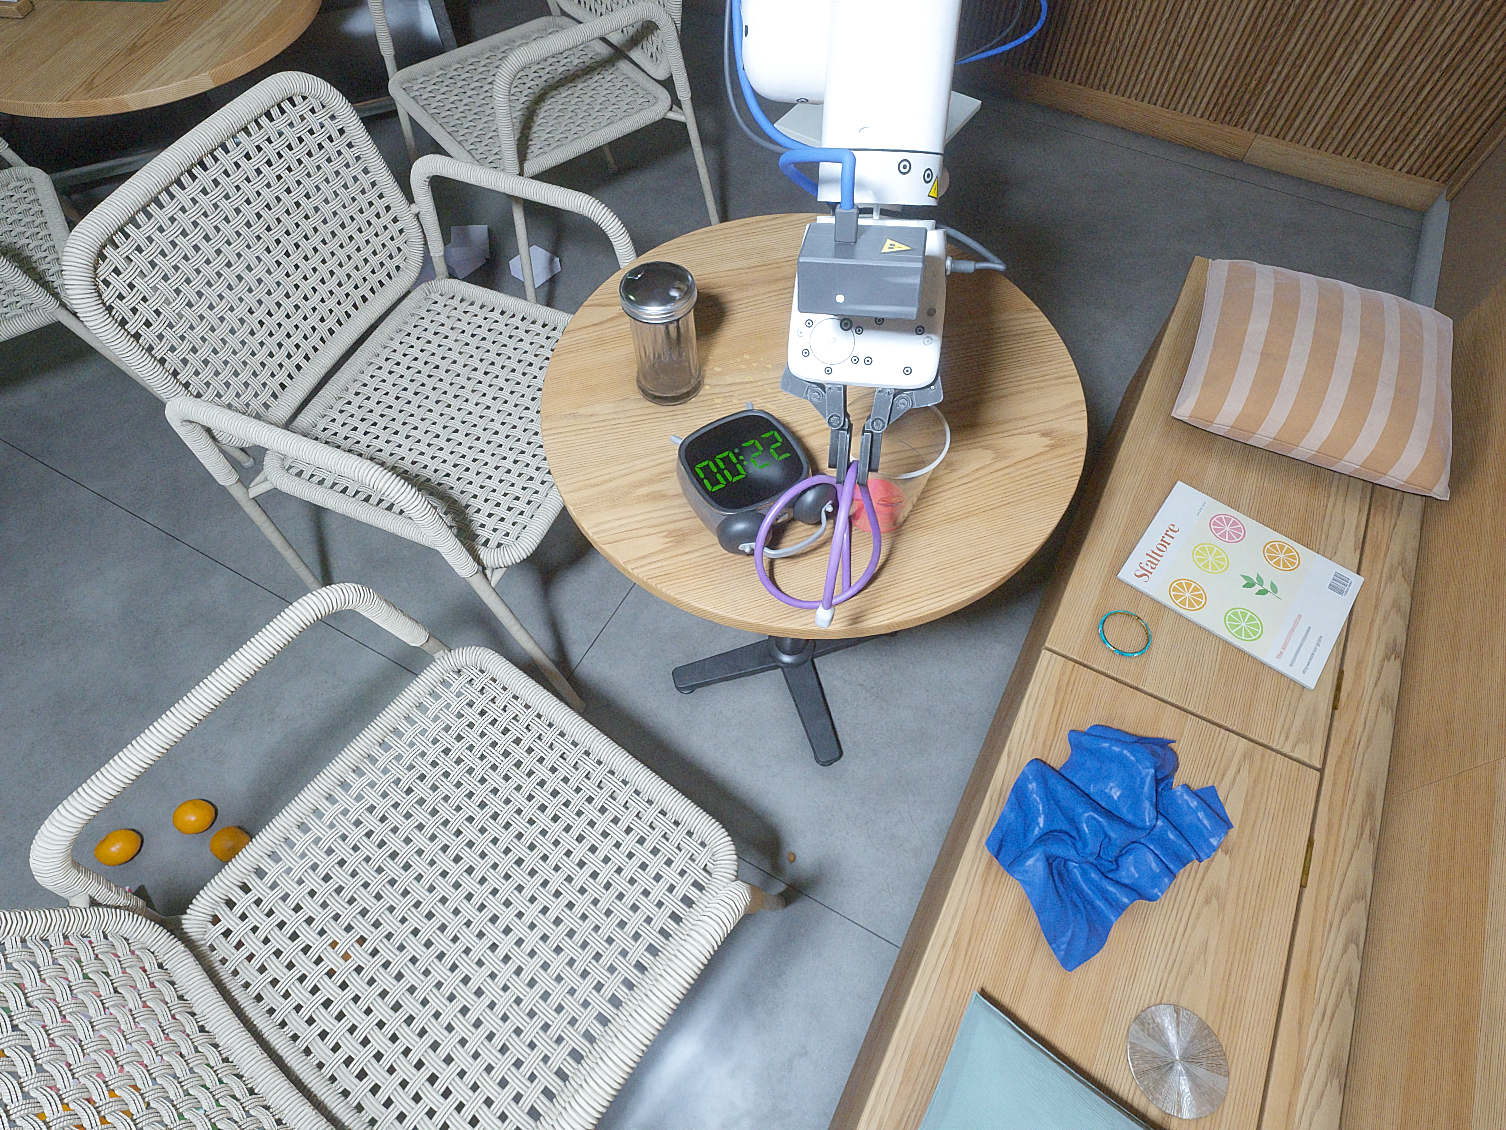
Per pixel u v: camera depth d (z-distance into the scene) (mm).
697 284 955
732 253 983
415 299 1367
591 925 882
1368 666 1045
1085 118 2411
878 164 455
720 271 967
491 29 2673
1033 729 1002
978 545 769
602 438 836
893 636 1540
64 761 1417
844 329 510
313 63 2295
